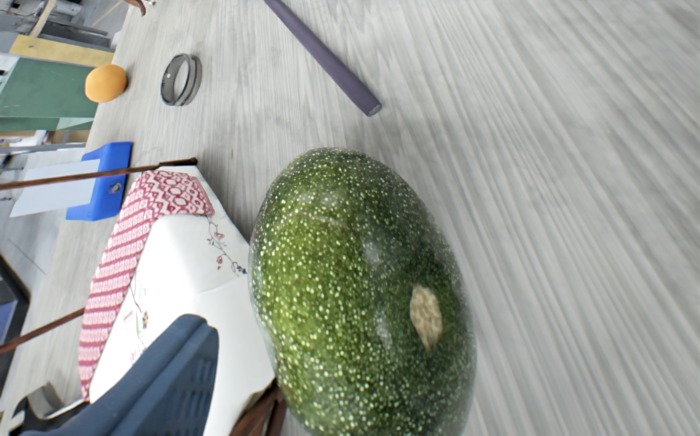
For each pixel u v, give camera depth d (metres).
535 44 0.130
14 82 1.216
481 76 0.139
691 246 0.086
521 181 0.115
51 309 0.333
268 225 0.098
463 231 0.121
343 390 0.065
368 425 0.063
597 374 0.088
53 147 1.927
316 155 0.116
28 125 1.830
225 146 0.243
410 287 0.074
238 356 0.113
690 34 0.102
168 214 0.183
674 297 0.084
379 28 0.188
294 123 0.204
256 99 0.241
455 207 0.126
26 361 0.324
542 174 0.112
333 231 0.083
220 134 0.254
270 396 0.107
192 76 0.303
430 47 0.161
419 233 0.085
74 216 0.338
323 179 0.100
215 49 0.319
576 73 0.117
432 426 0.063
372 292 0.072
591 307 0.093
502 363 0.101
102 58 1.529
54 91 1.321
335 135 0.179
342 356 0.067
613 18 0.116
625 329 0.088
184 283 0.146
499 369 0.100
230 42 0.304
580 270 0.097
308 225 0.087
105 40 2.217
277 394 0.109
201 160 0.258
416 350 0.067
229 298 0.135
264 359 0.113
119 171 0.206
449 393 0.065
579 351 0.091
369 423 0.063
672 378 0.080
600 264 0.095
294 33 0.224
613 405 0.084
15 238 2.720
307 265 0.080
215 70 0.302
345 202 0.090
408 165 0.145
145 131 0.353
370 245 0.079
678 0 0.107
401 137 0.152
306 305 0.074
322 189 0.096
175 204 0.187
